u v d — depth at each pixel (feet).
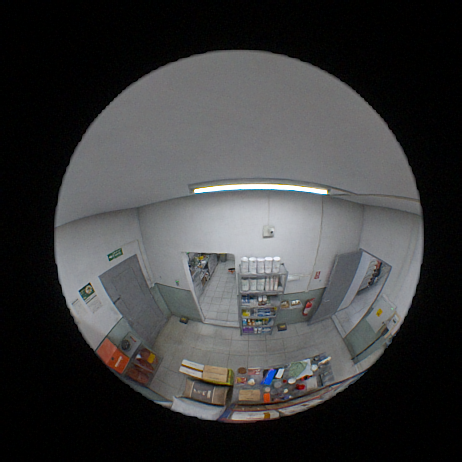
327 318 6.256
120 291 3.496
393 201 0.990
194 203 5.084
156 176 1.457
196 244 5.642
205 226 5.346
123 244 4.310
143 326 4.252
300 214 4.819
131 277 4.631
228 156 1.236
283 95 0.245
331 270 5.460
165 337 5.334
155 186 2.064
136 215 5.349
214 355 4.751
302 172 1.713
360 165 0.677
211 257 14.897
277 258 4.833
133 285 4.652
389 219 2.067
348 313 5.619
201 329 6.932
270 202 4.813
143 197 2.935
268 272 4.864
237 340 6.120
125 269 4.262
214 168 1.673
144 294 5.419
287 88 0.181
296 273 5.654
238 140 0.849
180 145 0.780
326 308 5.751
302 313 6.143
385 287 1.878
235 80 0.168
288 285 5.903
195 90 0.202
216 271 16.100
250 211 4.996
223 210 5.078
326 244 5.069
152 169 1.129
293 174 1.936
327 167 1.185
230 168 1.741
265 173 2.057
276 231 5.137
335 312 6.292
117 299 3.085
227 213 5.101
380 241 2.854
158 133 0.483
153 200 4.277
